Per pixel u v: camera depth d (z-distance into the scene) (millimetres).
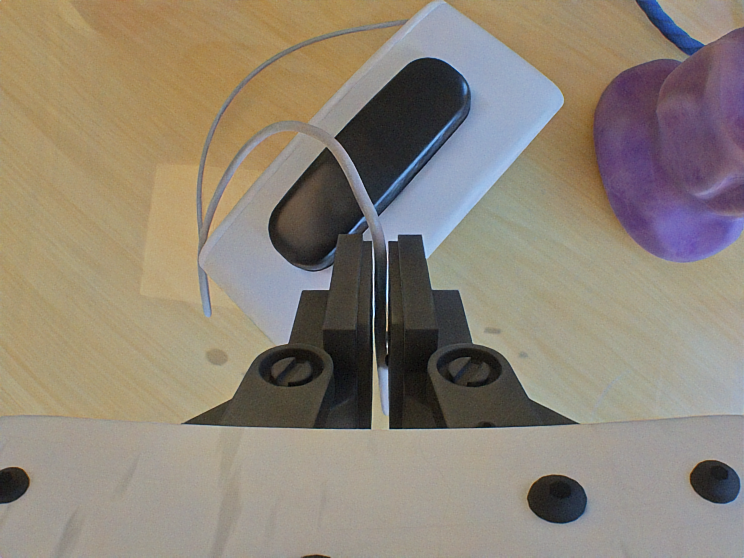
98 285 274
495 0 265
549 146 261
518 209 261
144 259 273
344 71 269
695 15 257
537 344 258
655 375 253
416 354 84
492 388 73
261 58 272
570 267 258
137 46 277
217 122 263
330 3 270
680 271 254
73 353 274
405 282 95
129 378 271
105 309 273
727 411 249
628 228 241
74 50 280
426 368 85
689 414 251
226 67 273
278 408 69
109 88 277
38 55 282
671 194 209
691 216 215
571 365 257
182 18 276
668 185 207
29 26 284
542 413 75
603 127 236
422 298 90
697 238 226
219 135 272
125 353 272
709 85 151
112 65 278
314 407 70
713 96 151
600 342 256
